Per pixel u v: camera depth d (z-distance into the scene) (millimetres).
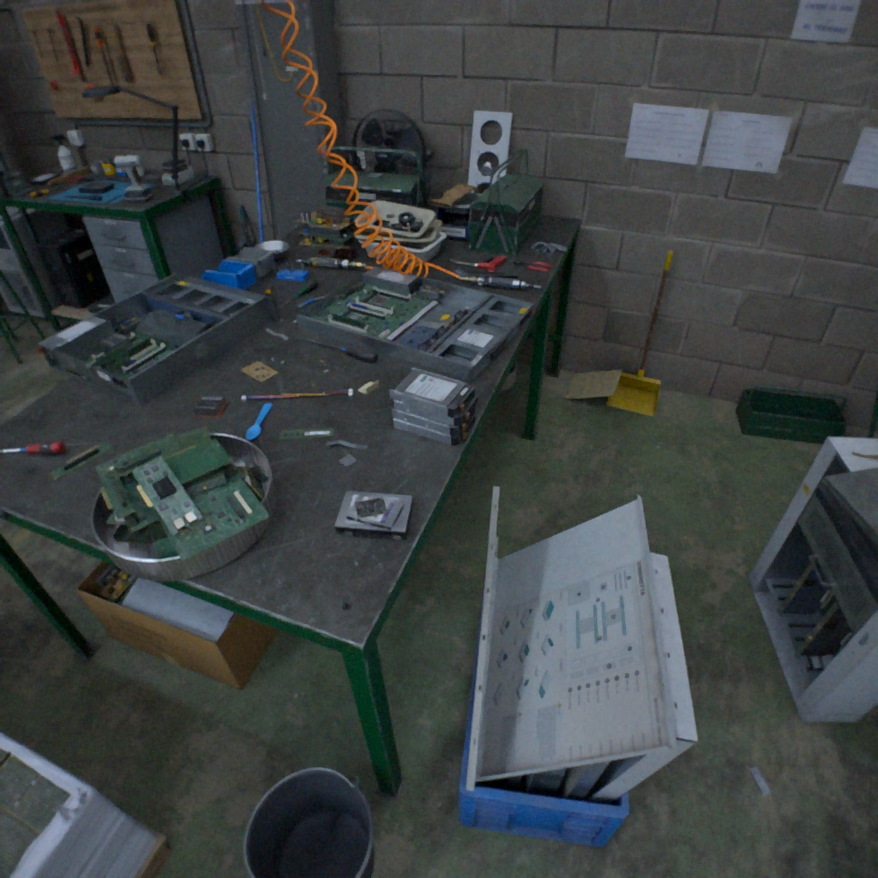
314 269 2171
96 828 1120
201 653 1664
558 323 2943
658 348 2869
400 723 1679
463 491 2431
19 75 3186
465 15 2251
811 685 1598
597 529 1543
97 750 1607
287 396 1513
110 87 2654
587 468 2530
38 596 1658
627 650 1225
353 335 1709
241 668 1729
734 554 2144
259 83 2520
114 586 1785
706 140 2225
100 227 2864
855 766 1535
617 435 2704
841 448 1554
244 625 1700
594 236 2635
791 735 1615
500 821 1410
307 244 2367
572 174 2497
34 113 3333
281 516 1191
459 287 1944
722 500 2365
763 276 2468
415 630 1922
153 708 1710
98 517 1129
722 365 2798
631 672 1182
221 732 1656
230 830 1452
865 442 1572
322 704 1725
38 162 3568
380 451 1347
